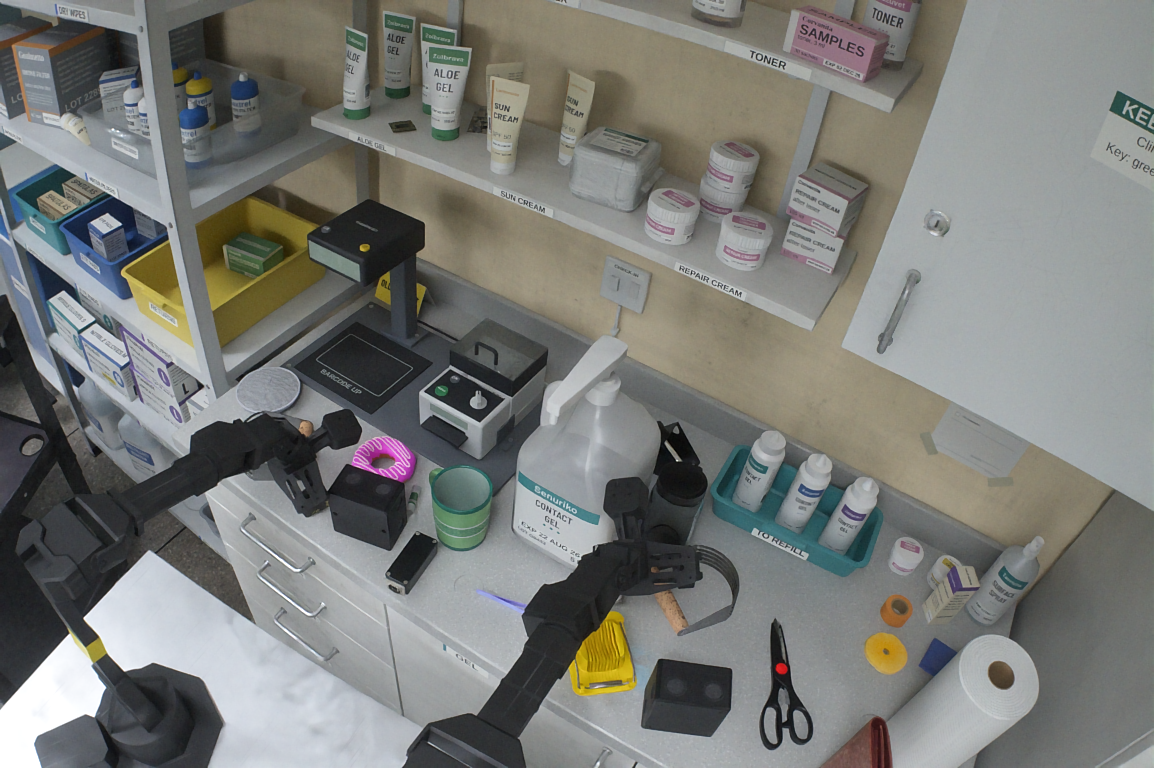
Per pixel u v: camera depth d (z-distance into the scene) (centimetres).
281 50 146.6
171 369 160.1
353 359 144.7
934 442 118.6
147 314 146.4
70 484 157.0
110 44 151.8
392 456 127.3
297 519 118.3
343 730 104.1
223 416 131.6
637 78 111.3
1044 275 70.3
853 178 98.2
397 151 114.0
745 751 98.9
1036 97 60.9
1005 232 70.5
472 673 117.4
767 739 99.3
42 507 211.5
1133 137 57.0
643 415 107.4
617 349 98.0
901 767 93.4
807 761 98.2
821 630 114.2
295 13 138.6
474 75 126.4
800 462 134.4
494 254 148.4
